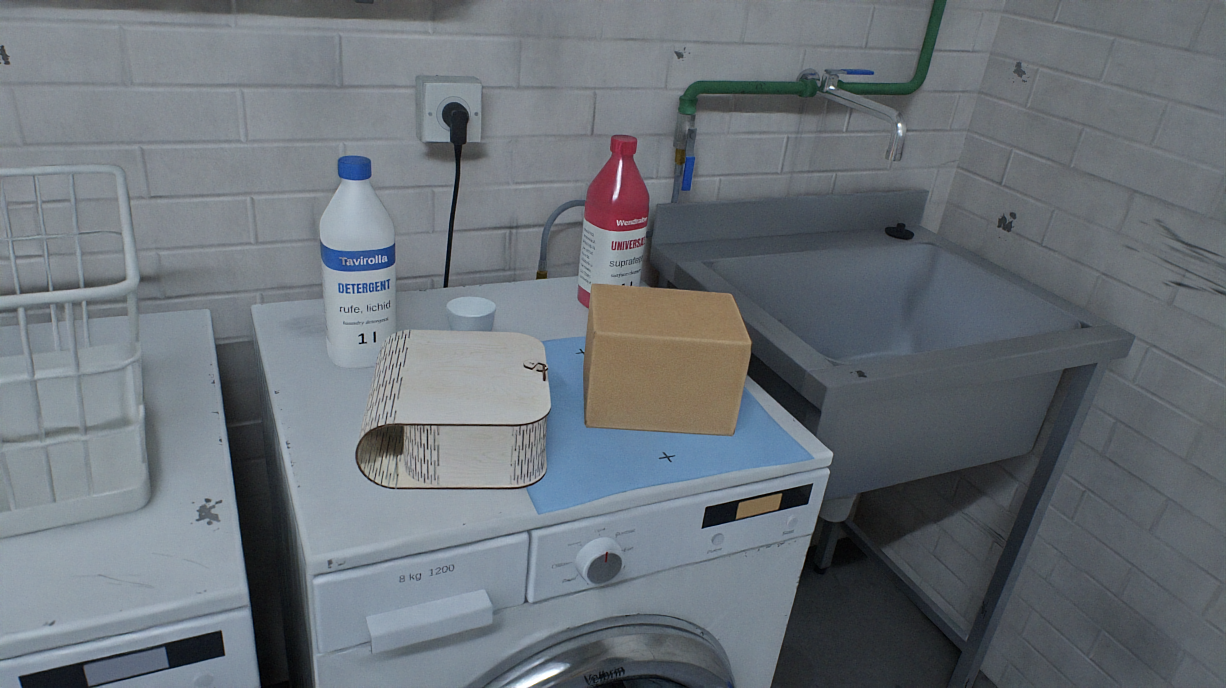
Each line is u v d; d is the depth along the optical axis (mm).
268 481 1346
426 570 852
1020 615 1782
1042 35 1582
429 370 948
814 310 1614
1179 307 1417
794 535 1076
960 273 1602
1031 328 1477
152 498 843
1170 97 1391
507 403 904
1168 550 1482
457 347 999
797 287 1568
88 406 959
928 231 1712
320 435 962
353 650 867
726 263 1474
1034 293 1476
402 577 844
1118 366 1525
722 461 994
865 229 1684
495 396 914
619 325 990
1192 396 1415
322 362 1099
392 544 824
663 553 988
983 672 1890
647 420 1027
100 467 870
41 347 1063
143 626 727
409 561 841
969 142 1758
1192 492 1433
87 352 1020
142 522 813
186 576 759
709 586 1059
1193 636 1460
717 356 990
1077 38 1522
